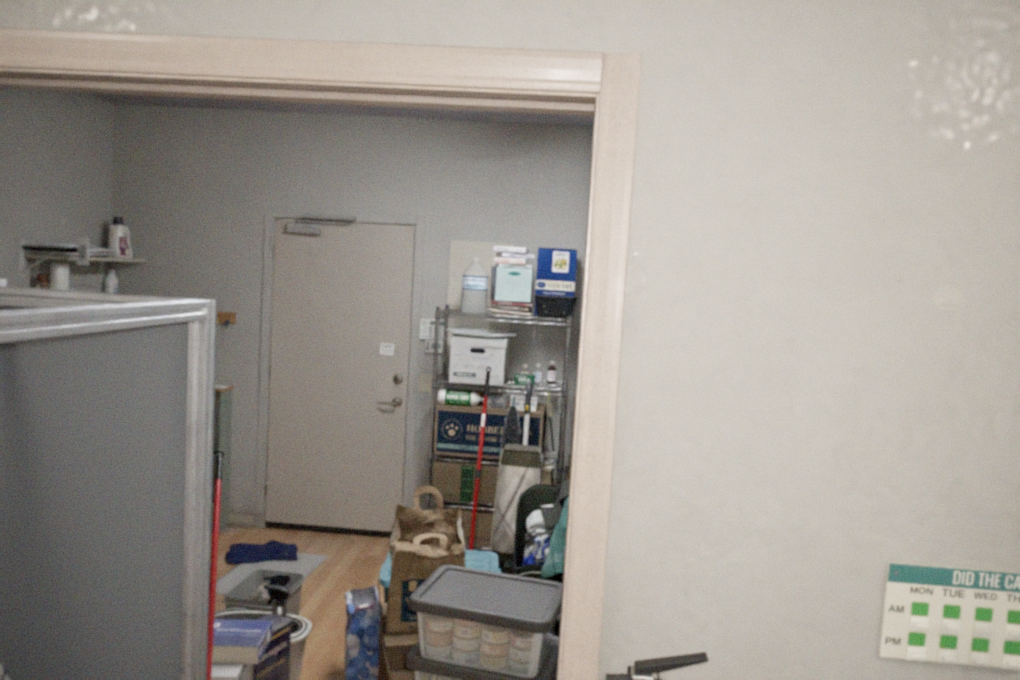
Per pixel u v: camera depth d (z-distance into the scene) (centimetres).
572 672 123.1
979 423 116.5
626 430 120.5
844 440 118.2
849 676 121.0
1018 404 115.9
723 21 114.7
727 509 120.3
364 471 505.0
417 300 492.5
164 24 120.7
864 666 120.7
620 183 116.2
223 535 494.6
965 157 113.7
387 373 498.8
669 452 120.2
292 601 364.5
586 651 122.2
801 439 118.6
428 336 492.1
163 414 169.7
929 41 112.8
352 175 490.2
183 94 133.2
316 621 384.5
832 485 118.8
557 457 494.9
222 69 119.5
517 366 492.2
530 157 481.3
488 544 463.8
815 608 120.5
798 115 114.9
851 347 117.0
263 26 119.6
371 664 319.0
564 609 123.3
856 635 120.4
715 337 118.4
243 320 502.7
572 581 121.9
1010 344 115.3
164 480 170.9
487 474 459.6
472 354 452.0
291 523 511.1
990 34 112.1
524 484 417.6
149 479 171.2
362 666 318.3
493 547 423.6
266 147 492.8
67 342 170.3
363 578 440.3
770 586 120.7
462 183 485.6
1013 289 114.7
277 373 504.0
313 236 495.3
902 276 115.7
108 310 129.0
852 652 120.6
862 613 120.0
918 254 115.3
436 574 242.9
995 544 117.8
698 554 121.2
